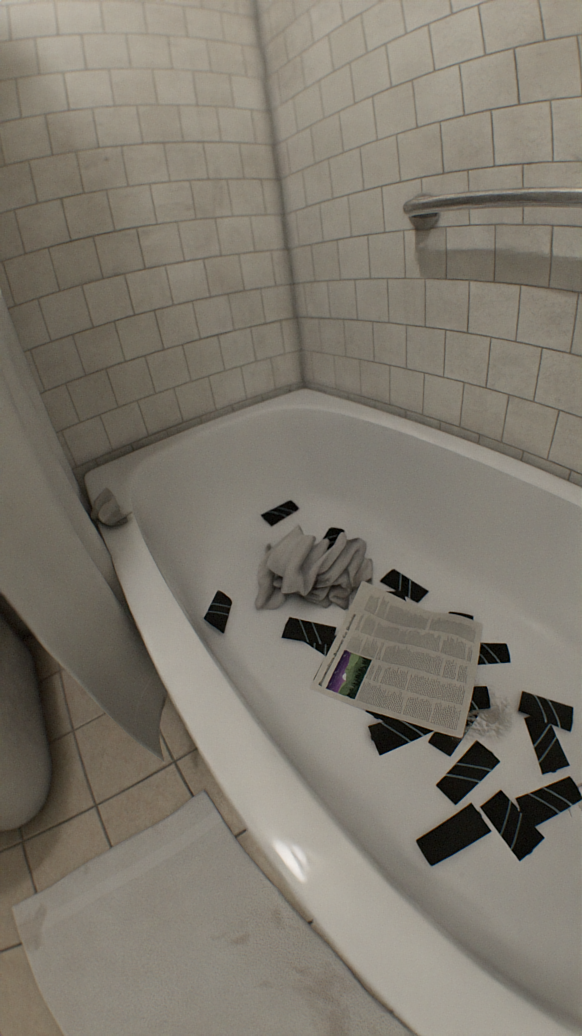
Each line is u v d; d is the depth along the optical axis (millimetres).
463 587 779
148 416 925
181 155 636
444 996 117
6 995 206
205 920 387
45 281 620
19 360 578
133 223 669
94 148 523
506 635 662
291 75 558
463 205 445
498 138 380
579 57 203
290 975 308
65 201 555
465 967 133
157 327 831
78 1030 190
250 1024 240
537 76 266
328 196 721
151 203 666
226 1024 238
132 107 509
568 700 520
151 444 955
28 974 253
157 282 775
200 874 455
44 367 707
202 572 917
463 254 562
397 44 365
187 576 871
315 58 488
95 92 445
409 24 320
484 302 583
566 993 137
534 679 572
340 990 282
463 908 295
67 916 362
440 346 715
